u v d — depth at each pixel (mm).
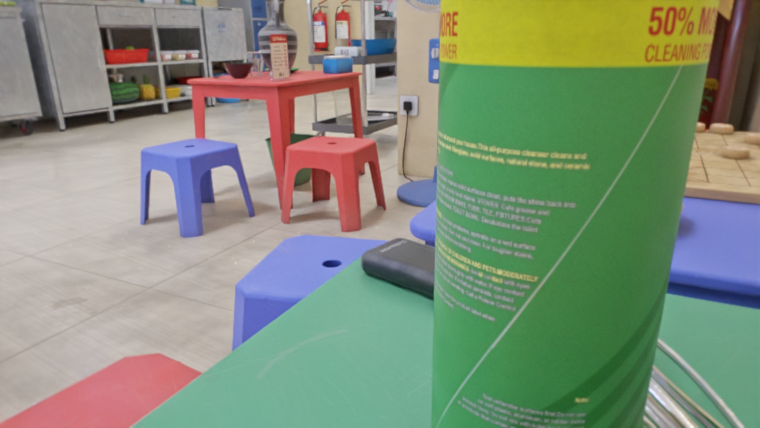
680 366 219
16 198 2167
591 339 131
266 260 893
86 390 569
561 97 114
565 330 131
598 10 107
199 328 1191
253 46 5541
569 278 126
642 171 119
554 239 124
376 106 4826
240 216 1926
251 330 795
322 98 5472
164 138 3410
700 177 557
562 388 136
